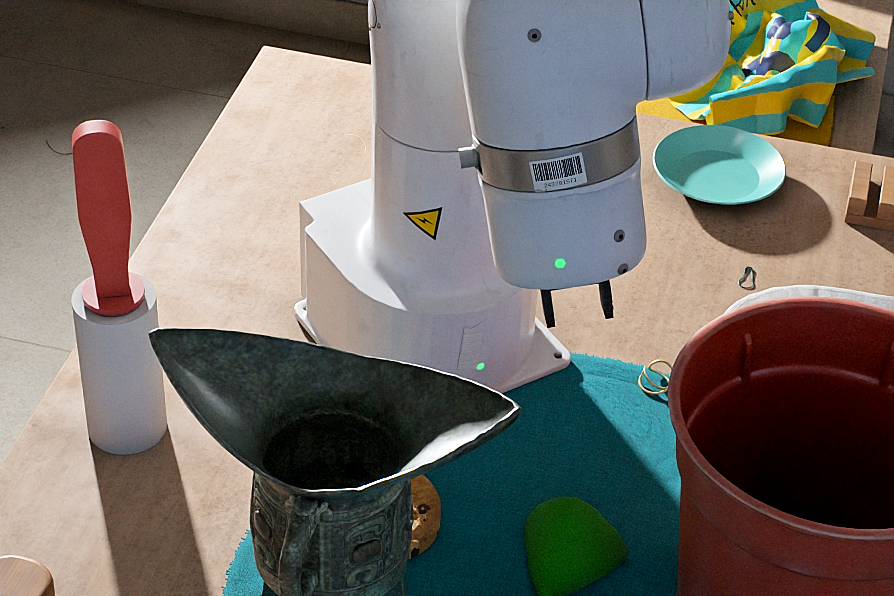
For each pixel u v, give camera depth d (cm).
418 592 99.6
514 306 107.7
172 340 82.5
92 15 298.5
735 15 160.3
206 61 289.7
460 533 102.9
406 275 106.9
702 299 119.0
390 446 86.1
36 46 291.2
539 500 105.1
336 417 86.6
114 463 106.2
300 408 85.6
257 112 133.0
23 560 95.8
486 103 83.4
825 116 157.8
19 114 277.2
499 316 107.1
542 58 81.3
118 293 101.1
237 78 286.5
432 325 106.0
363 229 111.0
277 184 126.7
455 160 101.1
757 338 94.8
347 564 83.3
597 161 83.7
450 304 106.1
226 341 84.0
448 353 107.5
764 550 85.8
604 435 109.2
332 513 81.2
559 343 114.4
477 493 105.3
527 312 109.7
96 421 105.6
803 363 96.4
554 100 82.1
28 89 282.2
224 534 102.4
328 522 81.7
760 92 150.6
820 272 121.5
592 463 107.4
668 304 118.6
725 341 93.6
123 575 99.9
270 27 297.8
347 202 113.0
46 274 249.5
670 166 128.7
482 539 102.7
